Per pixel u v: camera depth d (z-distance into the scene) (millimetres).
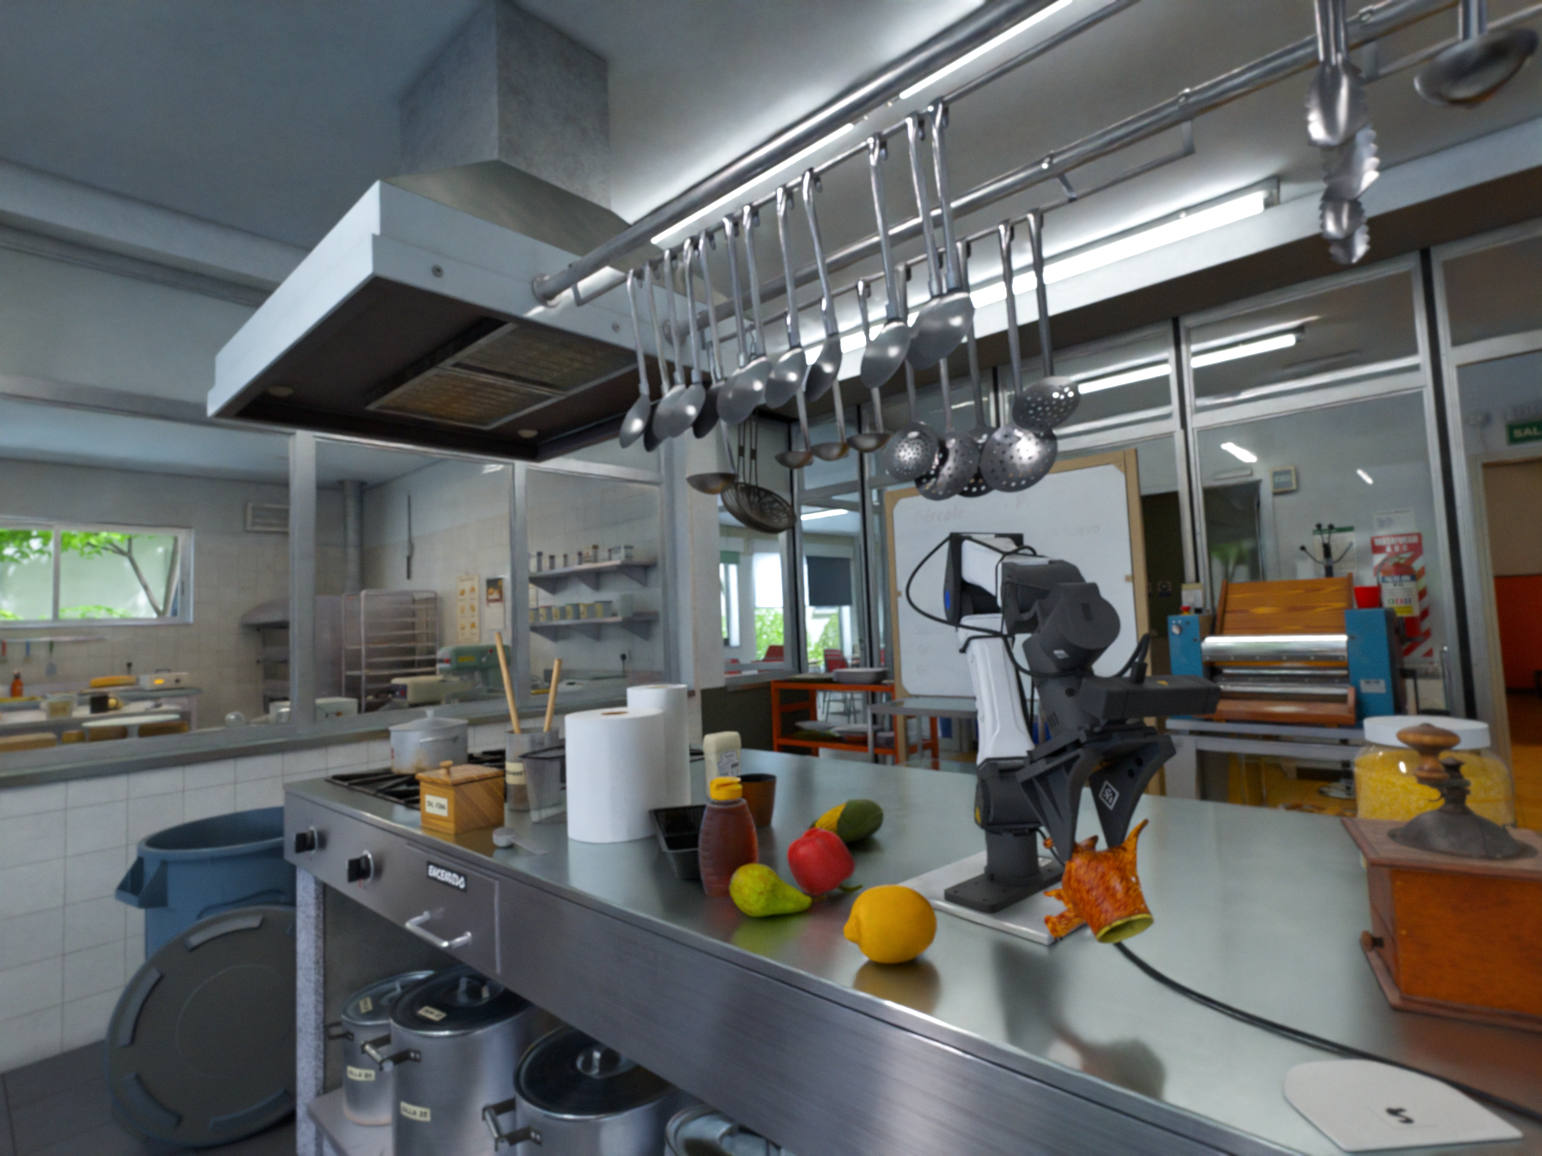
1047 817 718
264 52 2027
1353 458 5164
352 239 1497
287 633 7328
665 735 1452
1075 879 686
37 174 2484
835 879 943
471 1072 1478
